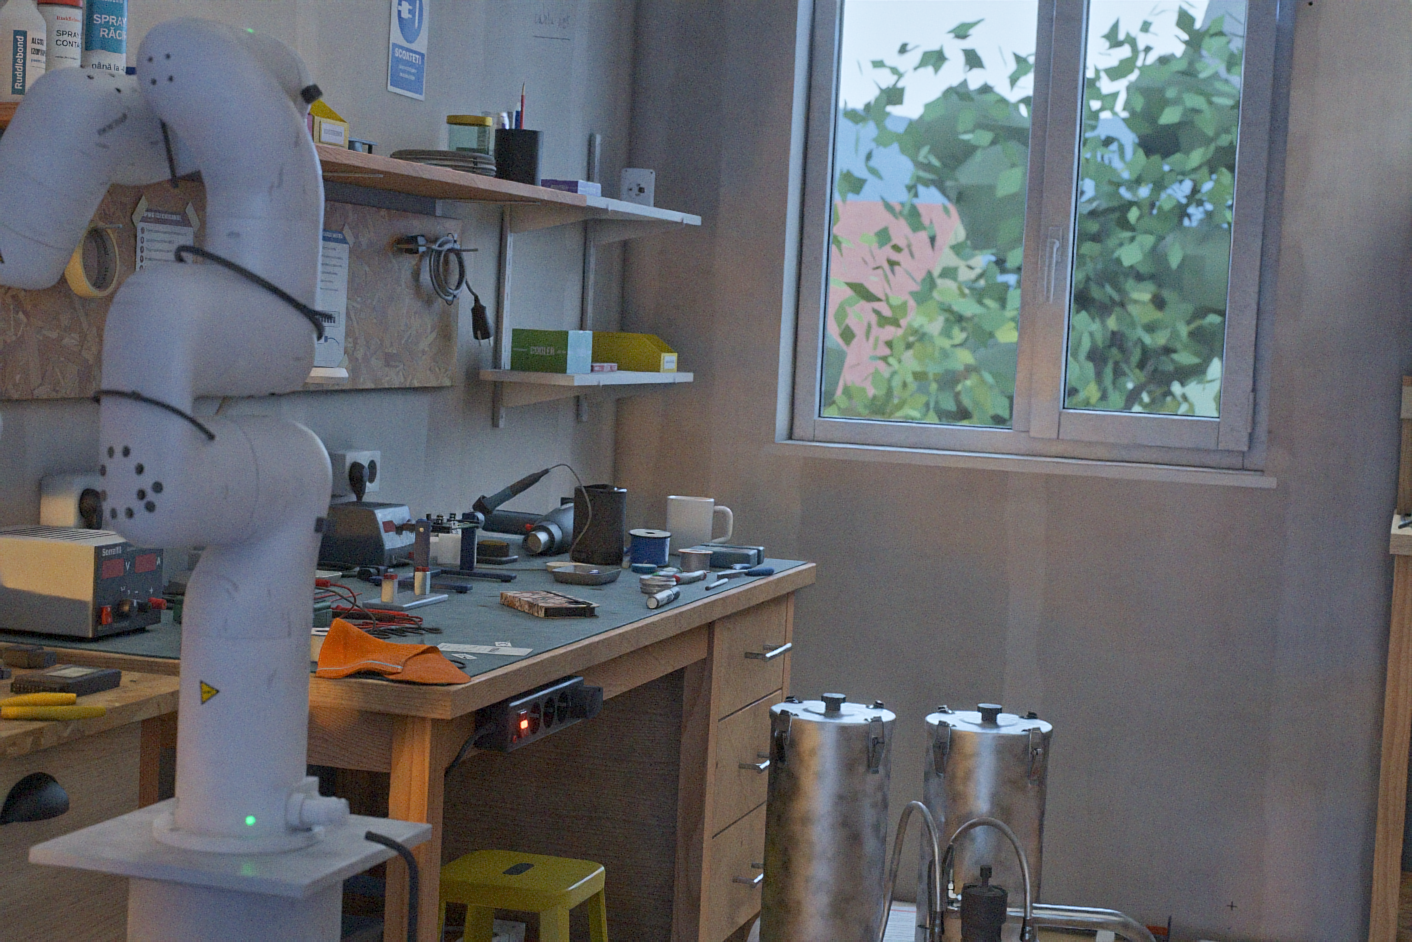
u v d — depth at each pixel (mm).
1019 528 4844
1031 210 4931
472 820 3747
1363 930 4688
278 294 1714
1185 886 4783
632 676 3234
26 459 2925
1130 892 4815
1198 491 4739
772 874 2938
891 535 4920
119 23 2873
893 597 4925
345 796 3759
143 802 2434
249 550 1745
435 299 4051
